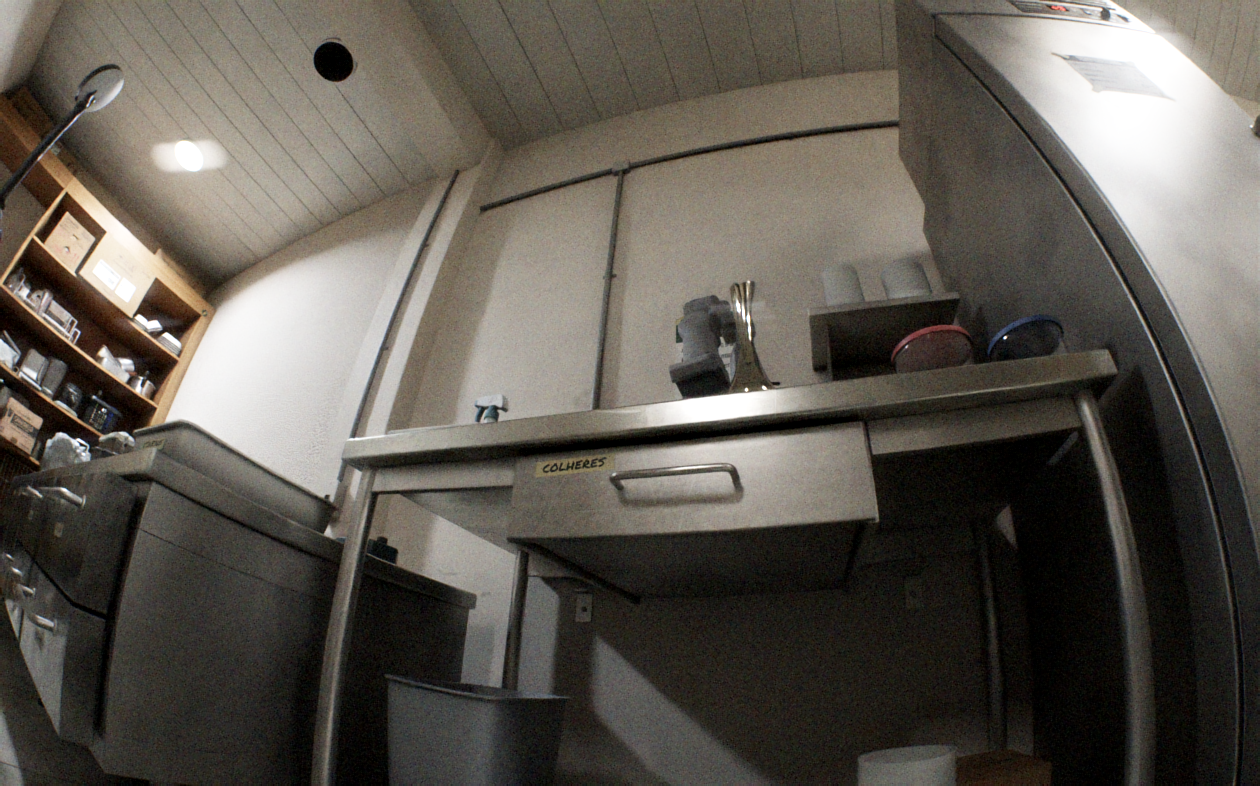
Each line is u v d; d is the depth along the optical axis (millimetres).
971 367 525
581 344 1592
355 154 2430
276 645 631
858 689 901
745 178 1757
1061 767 544
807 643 985
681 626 1089
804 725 899
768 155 1790
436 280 1883
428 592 999
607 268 1696
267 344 2397
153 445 582
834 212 1546
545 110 2265
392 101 1923
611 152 2120
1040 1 738
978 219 909
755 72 2029
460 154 2212
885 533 992
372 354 1784
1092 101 534
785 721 916
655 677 1047
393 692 642
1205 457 326
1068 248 576
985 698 792
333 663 628
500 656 1175
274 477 710
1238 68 1008
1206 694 252
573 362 1566
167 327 2946
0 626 803
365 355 1798
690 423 610
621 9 1797
